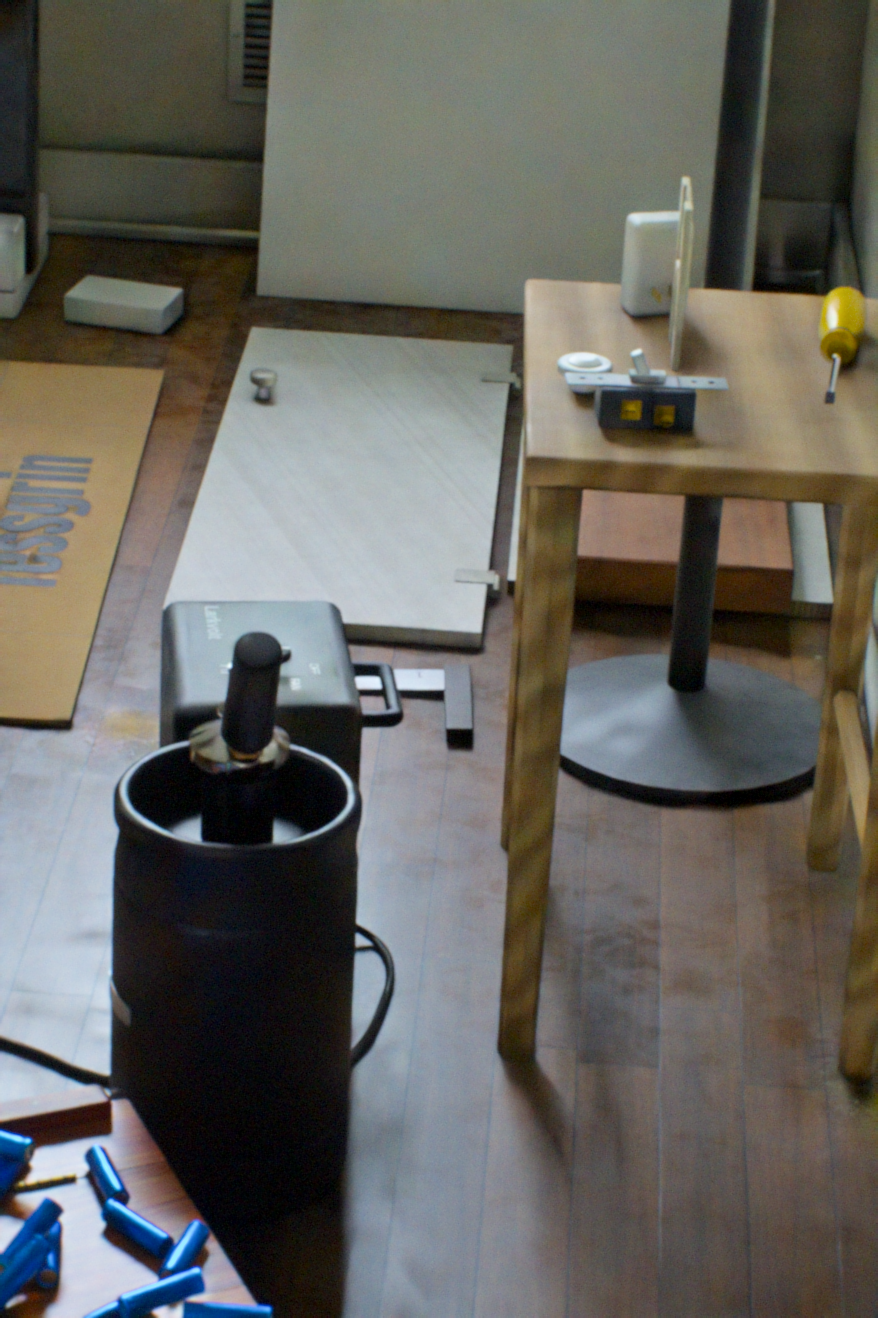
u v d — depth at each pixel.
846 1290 2.126
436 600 2.987
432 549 3.087
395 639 2.941
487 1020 2.393
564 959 2.474
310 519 3.134
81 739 2.747
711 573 2.741
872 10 3.666
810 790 2.734
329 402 3.401
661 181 3.678
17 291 3.613
